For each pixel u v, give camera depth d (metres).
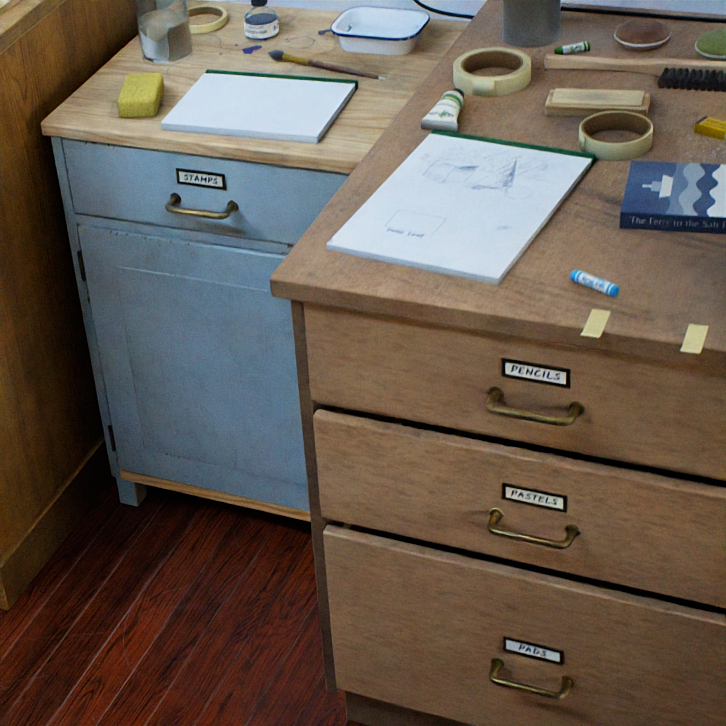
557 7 2.251
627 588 2.299
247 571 2.611
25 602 2.619
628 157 1.984
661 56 2.197
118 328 2.542
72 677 2.470
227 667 2.445
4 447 2.524
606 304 1.746
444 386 1.866
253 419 2.516
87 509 2.782
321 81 2.332
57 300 2.588
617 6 2.342
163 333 2.500
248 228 2.311
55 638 2.543
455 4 2.487
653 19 2.238
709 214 1.822
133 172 2.350
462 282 1.816
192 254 2.386
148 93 2.332
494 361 1.813
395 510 2.011
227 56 2.470
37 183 2.474
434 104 2.170
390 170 2.041
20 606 2.613
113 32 2.596
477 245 1.857
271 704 2.374
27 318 2.517
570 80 2.175
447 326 1.816
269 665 2.437
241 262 2.352
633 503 1.836
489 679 2.104
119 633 2.533
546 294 1.776
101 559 2.679
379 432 1.951
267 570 2.606
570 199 1.930
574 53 2.235
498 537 1.959
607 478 1.833
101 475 2.805
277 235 2.294
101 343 2.578
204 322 2.448
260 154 2.221
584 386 1.777
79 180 2.406
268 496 2.600
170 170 2.317
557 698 2.019
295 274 1.874
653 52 2.210
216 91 2.350
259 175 2.249
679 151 1.987
